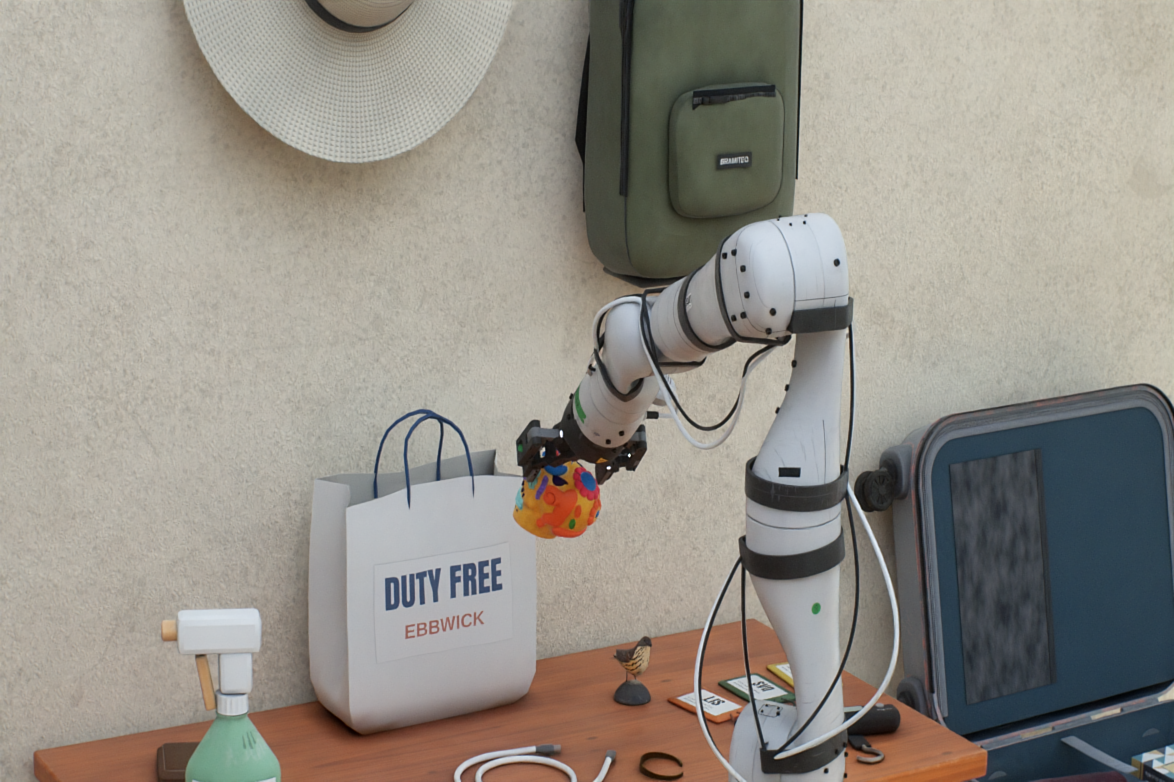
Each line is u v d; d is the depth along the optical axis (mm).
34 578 2911
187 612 2513
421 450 3148
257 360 3013
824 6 3347
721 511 3399
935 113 3472
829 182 3399
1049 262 3625
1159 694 3645
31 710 2935
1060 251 3633
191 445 2987
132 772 2878
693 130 3035
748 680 2462
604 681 3198
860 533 3528
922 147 3471
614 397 2713
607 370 2691
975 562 3481
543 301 3202
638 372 2639
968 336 3569
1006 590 3508
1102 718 3579
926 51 3447
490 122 3120
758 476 2405
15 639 2911
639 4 3009
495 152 3131
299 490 3071
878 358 3492
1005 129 3542
